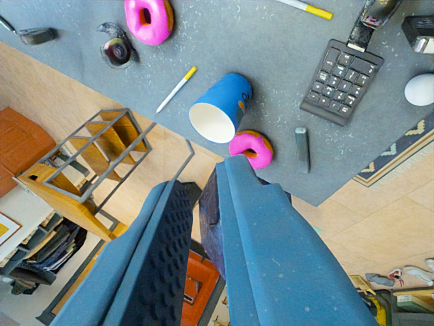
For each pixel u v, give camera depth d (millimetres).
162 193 71
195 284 3860
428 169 1146
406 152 1136
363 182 1411
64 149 3504
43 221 3437
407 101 315
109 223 5371
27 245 3359
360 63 301
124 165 2891
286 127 454
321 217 1868
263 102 437
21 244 3346
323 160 469
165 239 51
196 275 4071
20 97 2979
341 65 315
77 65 604
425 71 280
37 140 3392
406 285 2035
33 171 1590
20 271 3754
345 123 367
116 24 447
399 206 1413
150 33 388
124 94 604
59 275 4449
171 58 454
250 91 412
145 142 2203
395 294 2129
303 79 369
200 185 2364
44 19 529
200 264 4190
